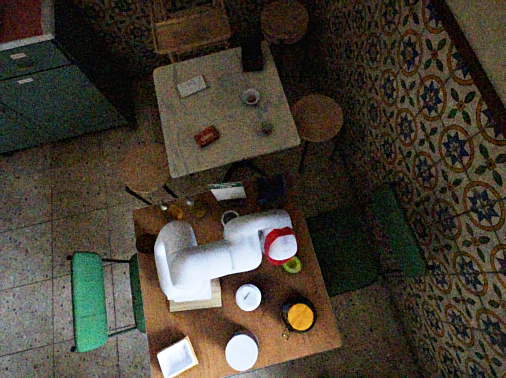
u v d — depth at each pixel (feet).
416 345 5.192
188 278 1.987
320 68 6.854
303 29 5.810
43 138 6.760
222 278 3.696
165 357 3.389
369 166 5.405
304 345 3.417
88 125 6.704
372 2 4.045
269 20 5.912
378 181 5.175
